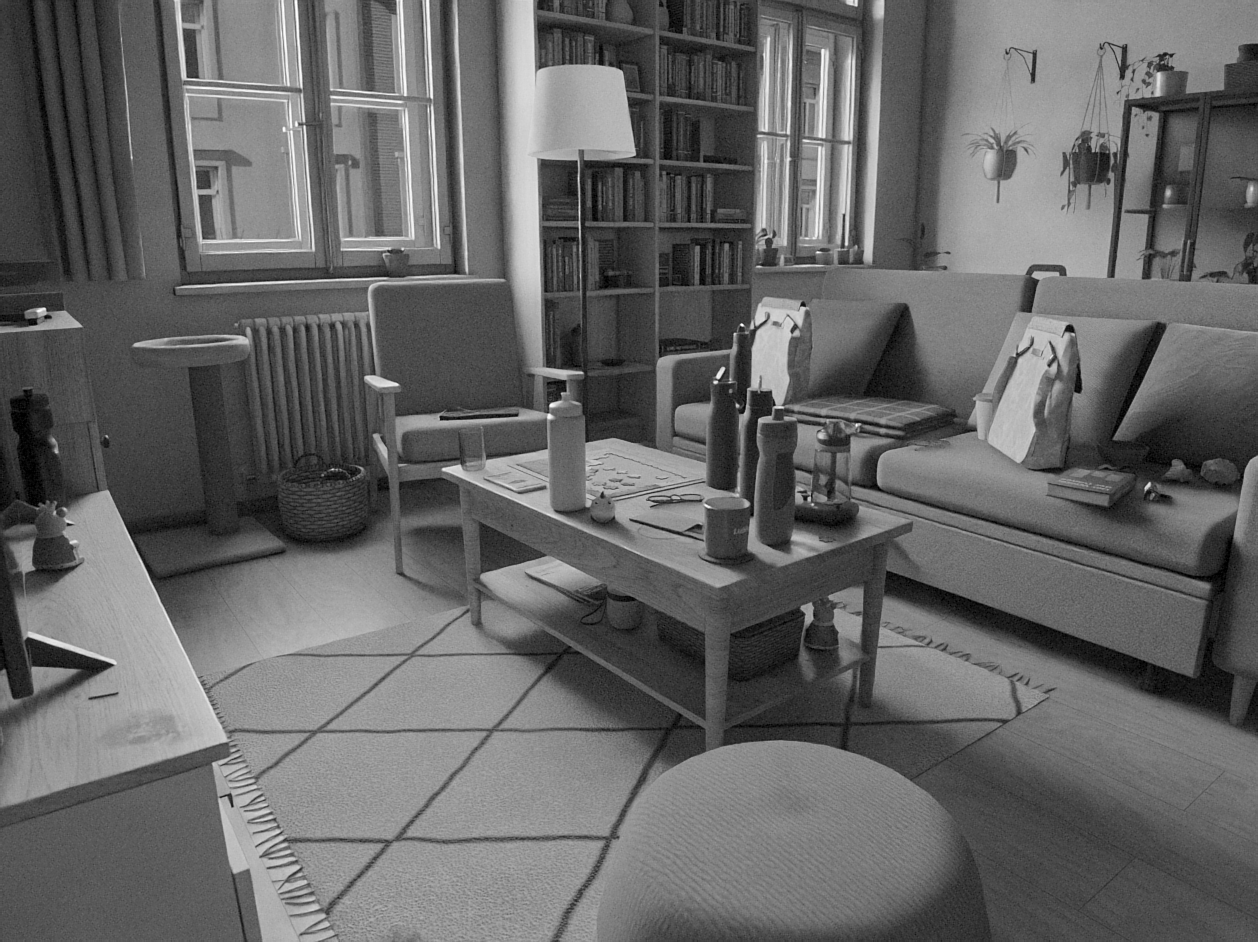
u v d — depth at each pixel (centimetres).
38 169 251.0
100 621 117.3
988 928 95.6
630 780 159.3
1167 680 193.1
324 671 200.8
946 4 480.3
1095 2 415.1
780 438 154.1
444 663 204.9
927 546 223.0
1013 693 188.3
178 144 290.4
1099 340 235.1
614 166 375.0
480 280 317.5
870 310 301.5
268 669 201.5
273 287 308.0
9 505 115.4
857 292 317.0
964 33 474.6
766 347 294.4
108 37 251.0
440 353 309.3
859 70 483.8
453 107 344.8
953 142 491.8
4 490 108.1
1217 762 161.2
